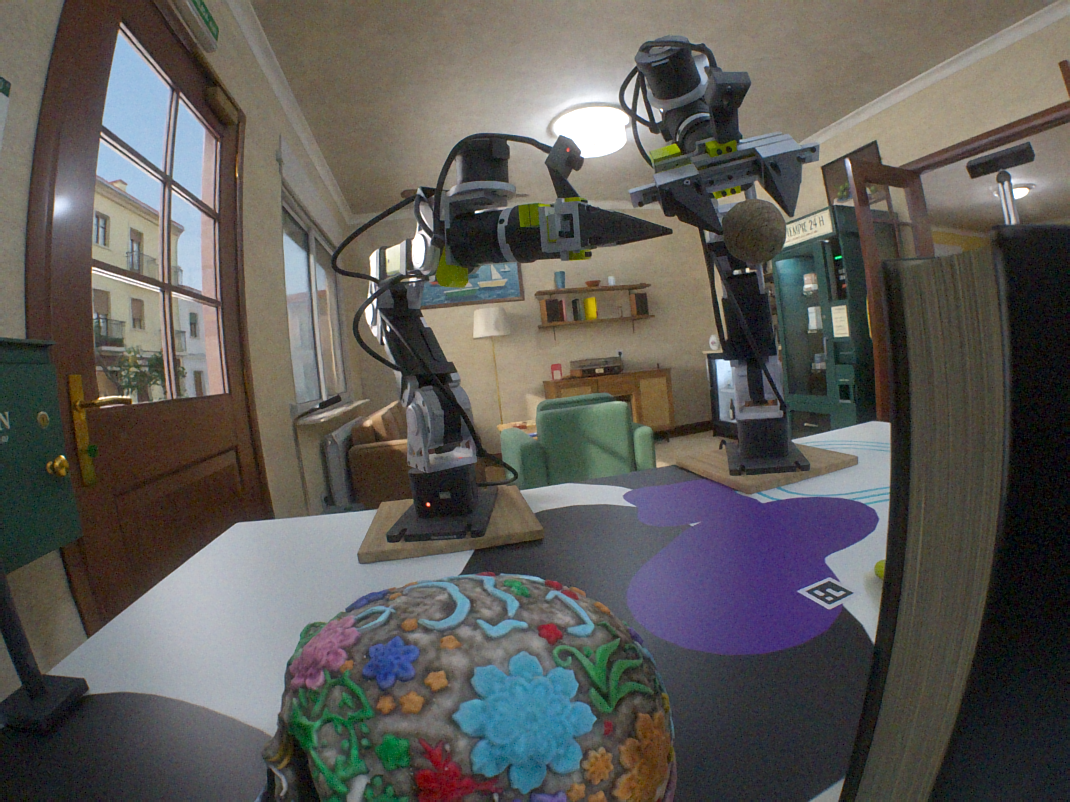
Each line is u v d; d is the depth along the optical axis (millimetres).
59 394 660
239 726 239
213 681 286
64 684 229
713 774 190
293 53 1867
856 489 570
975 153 2116
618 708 127
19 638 206
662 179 421
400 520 624
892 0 1577
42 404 504
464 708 111
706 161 418
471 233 472
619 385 4610
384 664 120
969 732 65
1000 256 61
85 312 754
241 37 1540
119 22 738
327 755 98
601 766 111
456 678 120
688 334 5316
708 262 659
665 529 557
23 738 173
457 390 640
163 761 193
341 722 107
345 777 92
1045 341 59
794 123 3131
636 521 600
